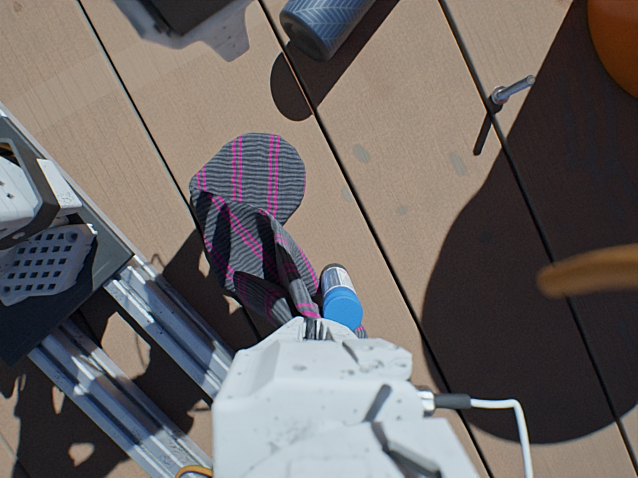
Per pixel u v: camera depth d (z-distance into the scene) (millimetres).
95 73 280
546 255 302
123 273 268
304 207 294
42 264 244
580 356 313
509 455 323
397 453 85
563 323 309
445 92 285
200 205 273
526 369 313
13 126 250
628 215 298
